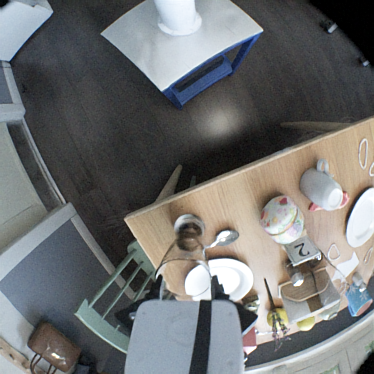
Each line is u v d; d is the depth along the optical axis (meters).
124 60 0.876
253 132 0.926
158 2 0.213
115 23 0.356
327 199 0.237
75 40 0.827
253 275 0.445
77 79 0.966
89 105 1.037
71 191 1.336
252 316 0.160
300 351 0.501
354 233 0.318
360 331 0.371
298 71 0.673
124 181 1.216
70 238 1.263
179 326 0.139
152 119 1.016
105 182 1.247
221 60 0.614
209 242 0.429
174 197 0.403
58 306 0.933
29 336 0.656
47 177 1.332
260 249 0.409
